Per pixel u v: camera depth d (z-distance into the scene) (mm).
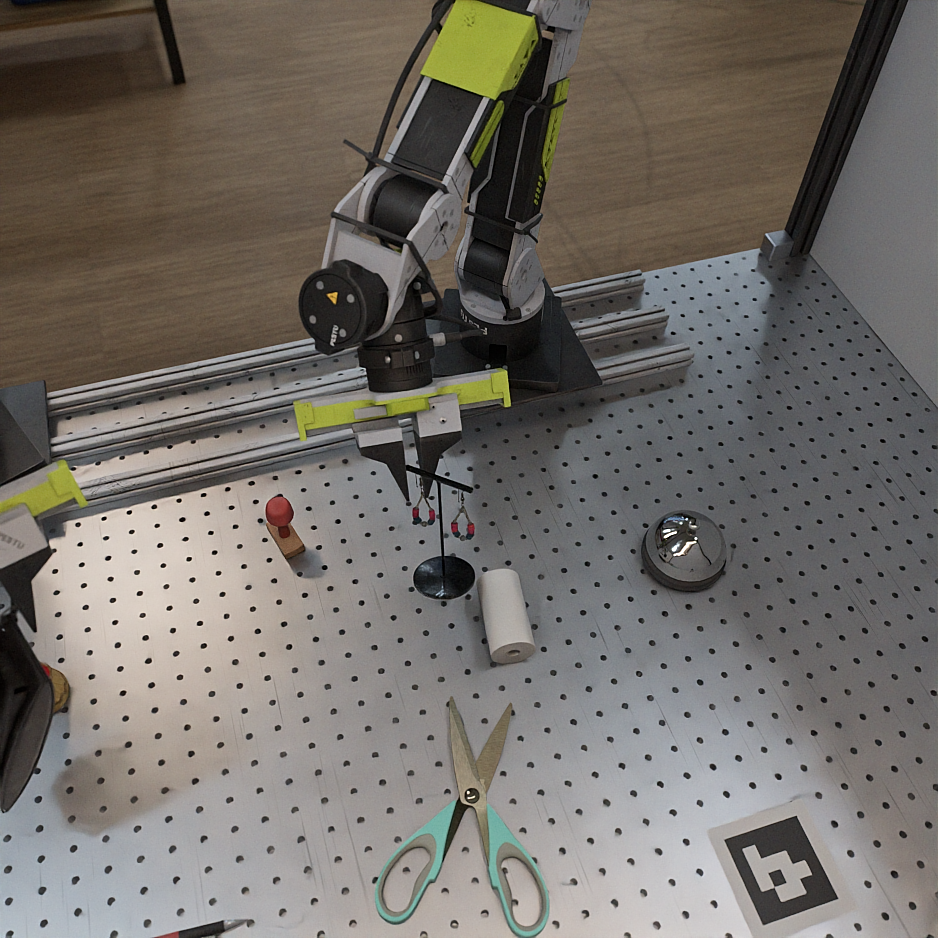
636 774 819
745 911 753
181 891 752
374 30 3348
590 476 1017
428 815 793
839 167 1146
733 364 1126
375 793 803
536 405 1078
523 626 862
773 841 787
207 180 2792
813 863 777
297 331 2415
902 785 819
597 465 1027
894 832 795
